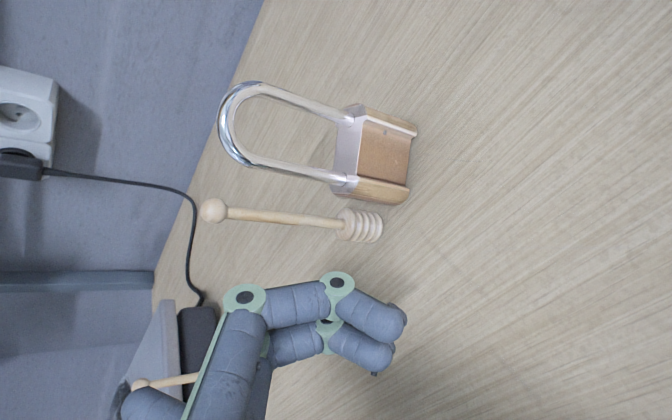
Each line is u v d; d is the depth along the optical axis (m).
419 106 0.212
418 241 0.202
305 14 0.339
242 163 0.159
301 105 0.173
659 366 0.116
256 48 0.431
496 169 0.169
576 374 0.135
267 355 0.137
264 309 0.132
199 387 0.103
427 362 0.188
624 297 0.126
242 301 0.131
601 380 0.128
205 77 0.492
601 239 0.133
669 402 0.114
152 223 0.680
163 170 0.591
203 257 0.512
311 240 0.290
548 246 0.147
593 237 0.135
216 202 0.165
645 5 0.129
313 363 0.270
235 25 0.452
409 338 0.200
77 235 0.641
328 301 0.139
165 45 0.443
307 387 0.273
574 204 0.141
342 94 0.277
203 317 0.409
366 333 0.135
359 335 0.140
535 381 0.146
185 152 0.578
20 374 0.864
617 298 0.127
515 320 0.155
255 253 0.373
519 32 0.167
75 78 0.439
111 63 0.439
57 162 0.518
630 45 0.132
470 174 0.180
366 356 0.135
